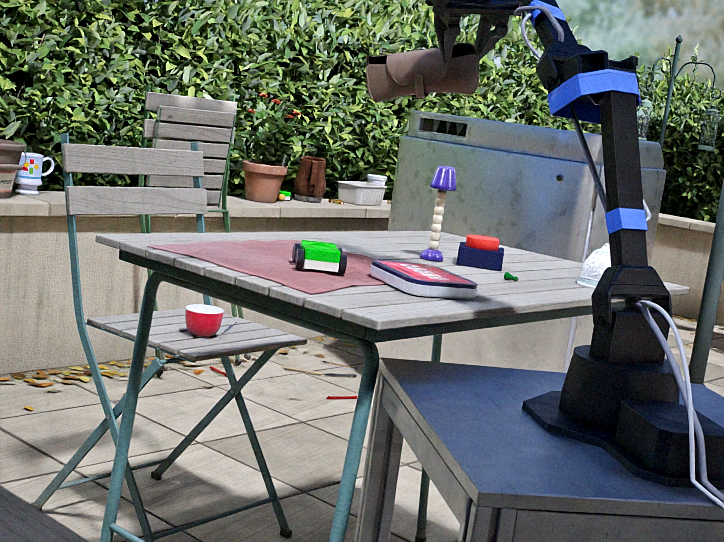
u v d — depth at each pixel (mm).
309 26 4641
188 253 1585
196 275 1567
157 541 2268
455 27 1527
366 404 1399
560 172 3299
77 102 3812
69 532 413
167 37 3998
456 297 1514
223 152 3724
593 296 1217
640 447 1096
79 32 3768
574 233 3301
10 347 3305
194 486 2603
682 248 6127
